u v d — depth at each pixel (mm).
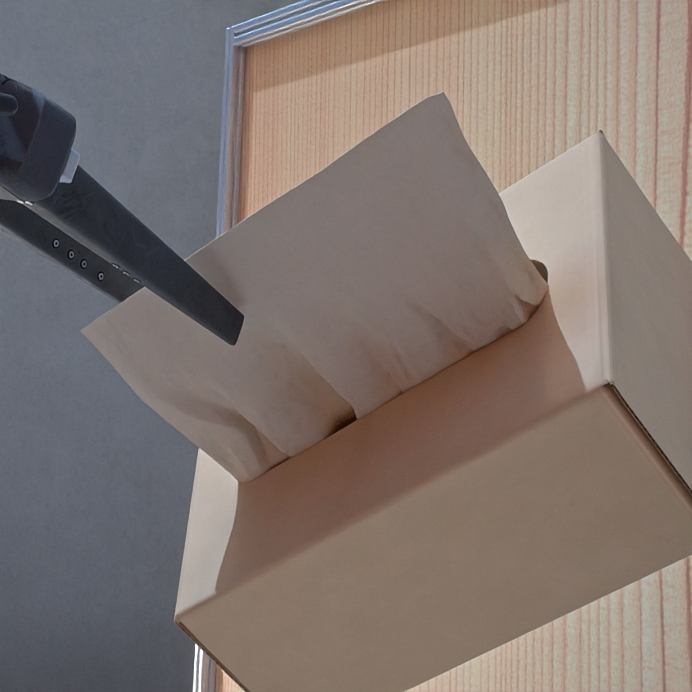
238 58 2202
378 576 775
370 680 817
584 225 759
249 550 796
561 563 757
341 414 802
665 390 740
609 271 736
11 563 7542
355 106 1978
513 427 720
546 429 714
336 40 2024
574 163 787
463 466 731
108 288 788
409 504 747
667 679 1489
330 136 2018
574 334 725
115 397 7815
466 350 766
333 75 2023
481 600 777
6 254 7598
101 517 7755
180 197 8019
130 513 7823
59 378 7690
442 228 740
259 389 801
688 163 1518
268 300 776
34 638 7576
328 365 784
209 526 827
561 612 776
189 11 8087
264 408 804
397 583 777
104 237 709
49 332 7677
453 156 725
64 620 7647
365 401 787
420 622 789
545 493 735
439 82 1843
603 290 728
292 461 810
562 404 708
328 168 735
